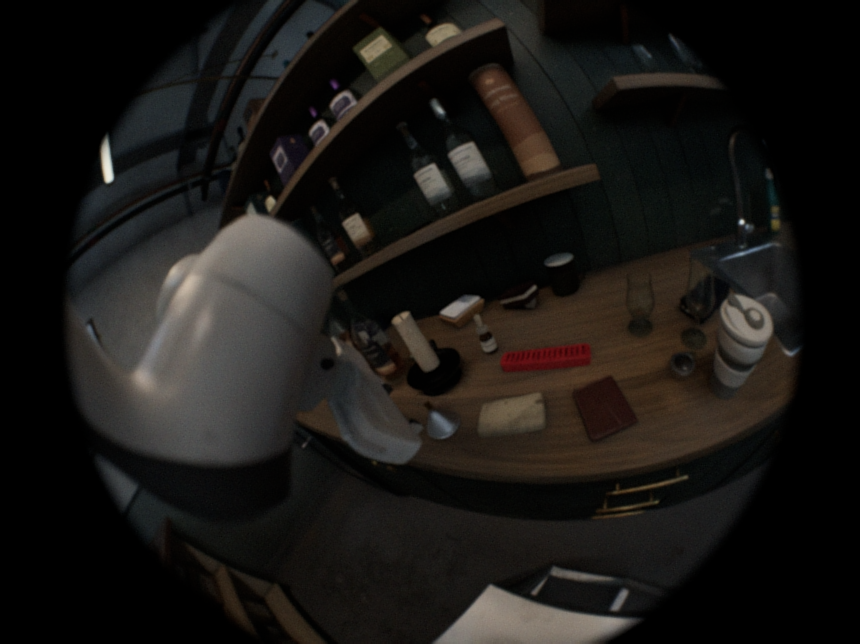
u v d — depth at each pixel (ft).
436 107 1.250
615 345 1.077
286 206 2.170
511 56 0.907
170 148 1.419
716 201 0.748
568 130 1.270
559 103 1.144
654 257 1.437
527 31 0.728
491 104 1.113
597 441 0.711
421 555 2.282
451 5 0.672
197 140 1.918
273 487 0.198
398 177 2.128
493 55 0.885
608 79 0.757
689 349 0.674
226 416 0.174
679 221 1.148
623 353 0.995
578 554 1.345
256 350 0.238
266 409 0.233
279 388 0.265
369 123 1.468
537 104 1.233
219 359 0.189
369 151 2.038
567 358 1.150
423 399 1.596
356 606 1.312
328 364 0.606
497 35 0.629
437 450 1.137
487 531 2.369
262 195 2.630
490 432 1.031
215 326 0.197
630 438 0.618
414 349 1.506
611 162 1.254
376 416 0.661
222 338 0.200
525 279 2.255
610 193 1.418
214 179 2.623
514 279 2.306
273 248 0.291
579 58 0.742
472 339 1.983
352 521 3.272
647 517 1.154
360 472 2.887
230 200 2.528
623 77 0.473
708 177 0.692
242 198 2.789
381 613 1.194
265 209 2.682
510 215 1.842
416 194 2.178
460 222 1.514
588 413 0.837
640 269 1.451
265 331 0.256
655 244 1.414
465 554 2.104
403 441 0.631
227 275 0.228
